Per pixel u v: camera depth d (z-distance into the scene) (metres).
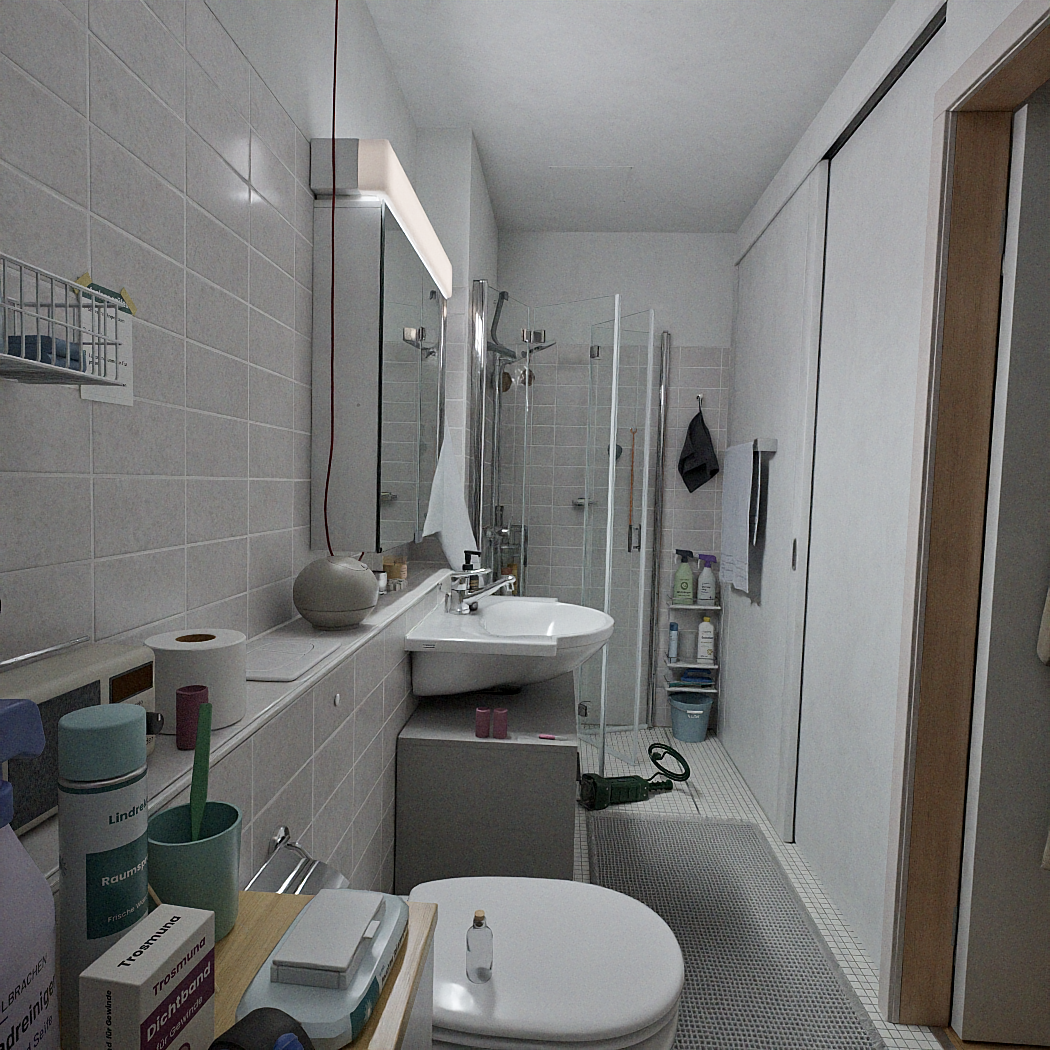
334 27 1.564
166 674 0.771
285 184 1.319
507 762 1.526
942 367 1.482
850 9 1.767
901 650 1.564
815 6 1.759
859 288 1.982
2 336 0.576
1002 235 1.457
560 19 1.835
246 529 1.201
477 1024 0.945
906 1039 1.531
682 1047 1.485
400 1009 0.507
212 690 0.788
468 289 2.441
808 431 2.279
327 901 0.569
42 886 0.387
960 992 1.530
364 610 1.334
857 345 1.983
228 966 0.547
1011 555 1.454
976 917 1.504
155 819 0.591
